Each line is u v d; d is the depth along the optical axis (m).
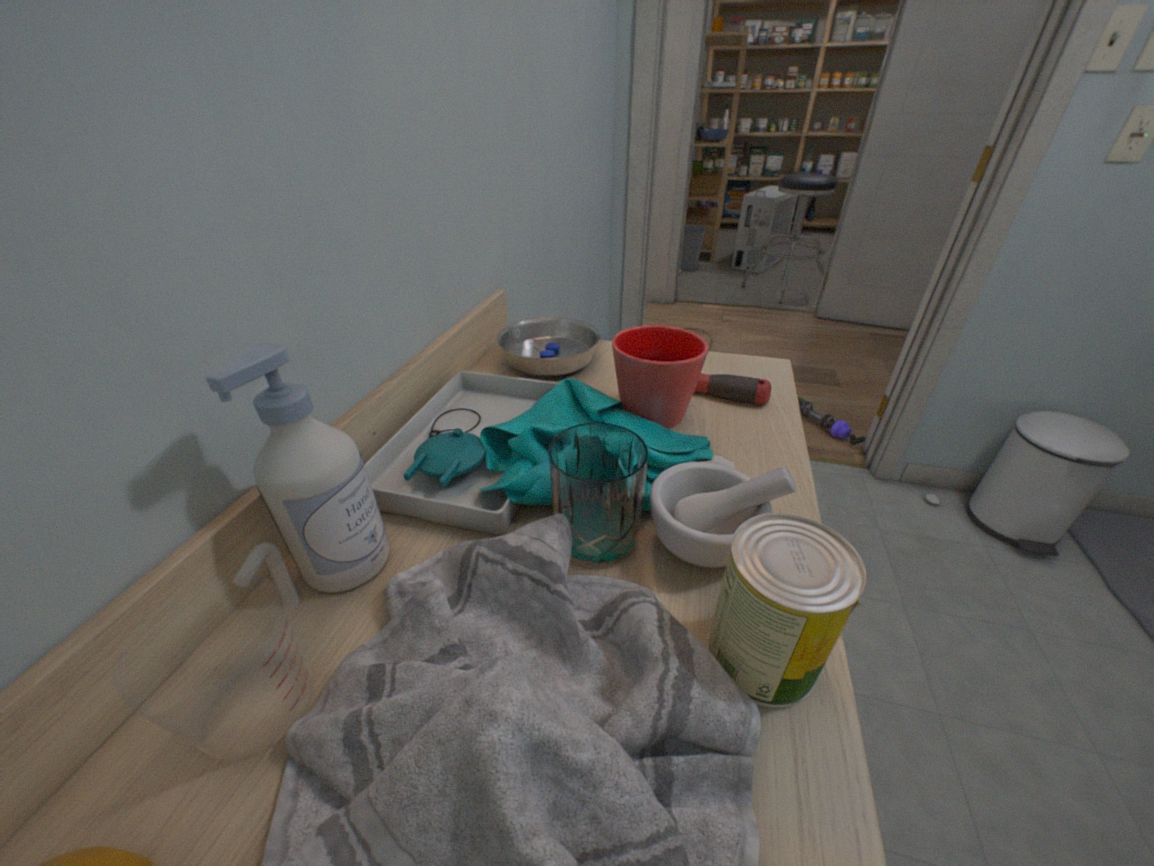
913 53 2.321
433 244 0.604
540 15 0.811
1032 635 1.289
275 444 0.330
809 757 0.293
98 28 0.263
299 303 0.419
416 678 0.303
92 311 0.278
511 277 0.853
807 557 0.292
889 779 1.022
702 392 0.647
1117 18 1.058
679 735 0.278
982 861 0.912
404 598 0.364
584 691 0.322
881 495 1.743
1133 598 1.370
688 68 2.626
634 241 1.583
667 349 0.605
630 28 1.295
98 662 0.293
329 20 0.406
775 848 0.258
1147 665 1.218
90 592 0.298
